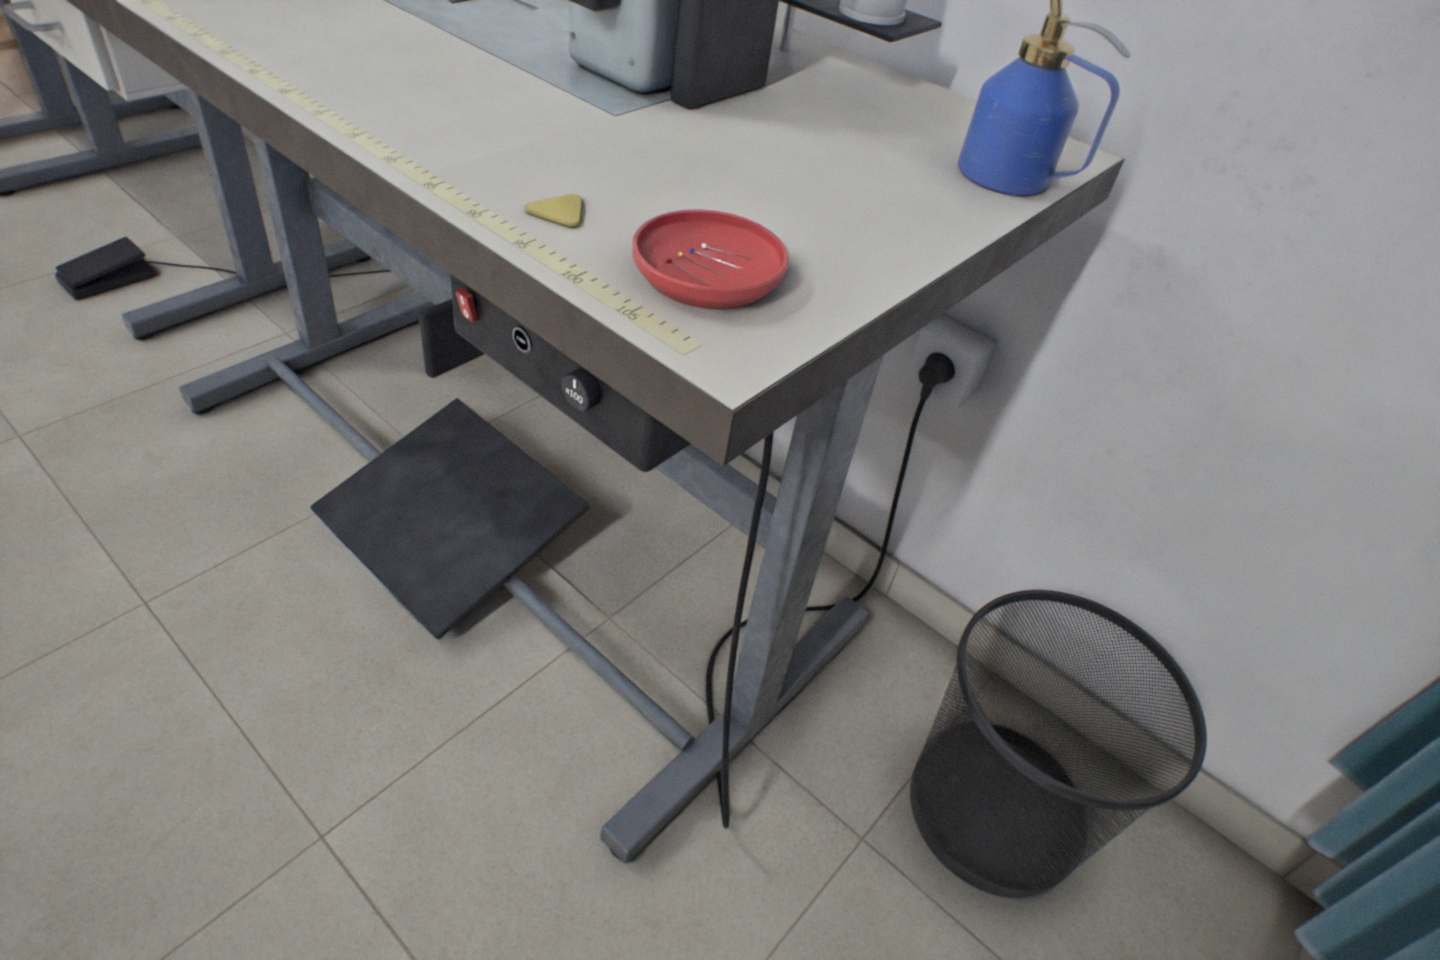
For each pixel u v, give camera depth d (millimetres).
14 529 1276
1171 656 979
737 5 748
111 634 1169
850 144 762
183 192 2024
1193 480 964
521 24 895
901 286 593
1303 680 979
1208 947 1030
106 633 1169
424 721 1129
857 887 1036
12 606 1183
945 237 653
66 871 953
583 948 955
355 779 1063
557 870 1012
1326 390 836
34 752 1043
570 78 802
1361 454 840
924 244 641
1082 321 970
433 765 1087
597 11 732
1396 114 713
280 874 975
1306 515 899
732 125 763
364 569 1296
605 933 968
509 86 772
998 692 1262
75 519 1302
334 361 1639
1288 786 1051
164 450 1425
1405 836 774
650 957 956
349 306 1771
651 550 1386
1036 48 666
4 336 1585
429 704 1148
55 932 909
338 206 1371
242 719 1103
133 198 1981
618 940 965
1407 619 877
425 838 1021
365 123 686
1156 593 1057
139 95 976
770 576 943
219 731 1088
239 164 1583
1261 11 742
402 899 970
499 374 1665
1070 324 981
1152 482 998
